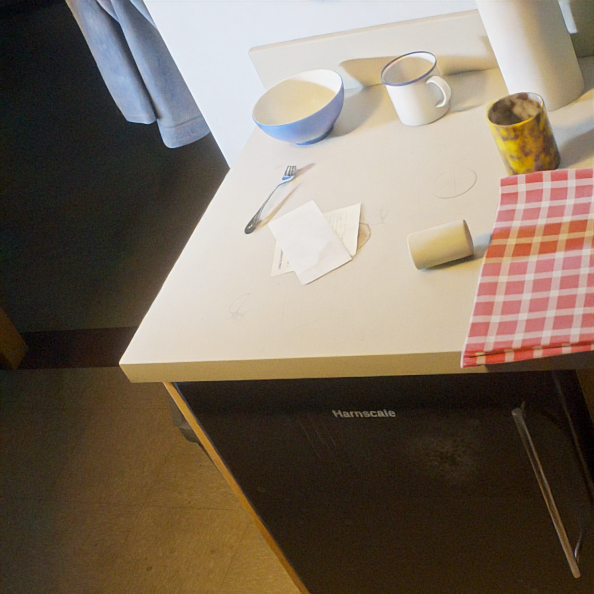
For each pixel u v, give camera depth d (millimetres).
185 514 2745
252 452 1749
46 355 3447
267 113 1919
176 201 3795
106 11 2069
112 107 4509
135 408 3105
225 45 2011
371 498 1731
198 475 2826
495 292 1450
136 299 3475
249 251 1732
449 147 1730
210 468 2828
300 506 1808
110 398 3178
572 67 1676
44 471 3059
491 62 1836
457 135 1745
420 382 1517
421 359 1443
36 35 5460
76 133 4467
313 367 1521
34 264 3863
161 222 3736
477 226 1569
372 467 1677
